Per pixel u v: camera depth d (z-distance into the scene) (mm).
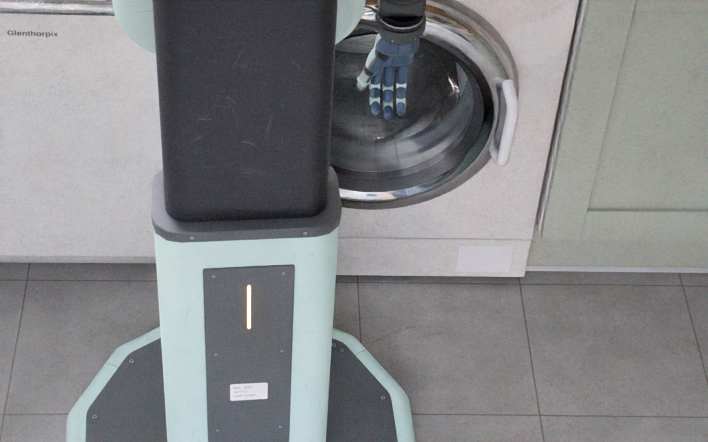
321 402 1913
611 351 2671
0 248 2608
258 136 1583
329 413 2243
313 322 1788
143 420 2220
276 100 1549
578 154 2500
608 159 2522
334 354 2322
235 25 1475
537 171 2568
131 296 2713
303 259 1706
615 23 2305
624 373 2637
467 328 2693
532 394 2595
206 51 1494
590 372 2635
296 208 1666
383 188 2537
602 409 2580
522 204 2624
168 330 1785
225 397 1870
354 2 1612
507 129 2374
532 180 2583
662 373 2641
